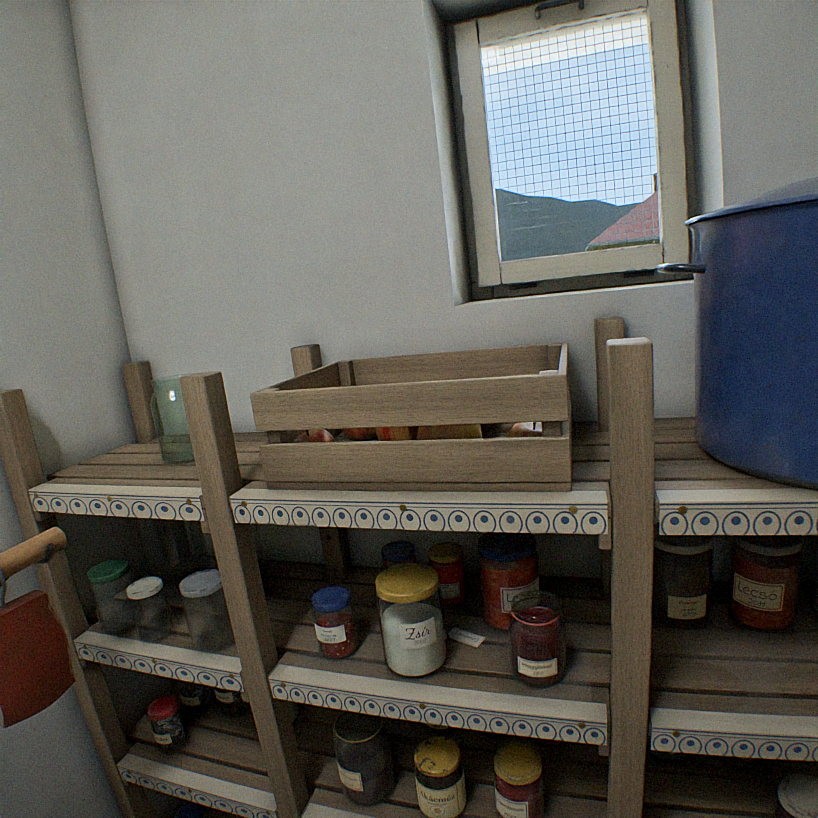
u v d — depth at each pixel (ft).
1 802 2.505
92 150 3.311
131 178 3.264
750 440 1.705
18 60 2.807
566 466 1.823
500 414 1.855
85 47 3.153
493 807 2.542
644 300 2.513
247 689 2.478
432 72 2.623
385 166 2.754
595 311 2.597
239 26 2.815
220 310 3.279
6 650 1.989
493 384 1.838
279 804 2.627
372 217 2.841
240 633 2.397
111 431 3.413
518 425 2.007
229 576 2.331
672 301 2.474
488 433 2.575
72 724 2.969
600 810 2.434
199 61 2.937
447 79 2.972
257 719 2.509
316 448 2.124
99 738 3.019
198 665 2.551
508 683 2.198
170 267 3.324
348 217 2.882
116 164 3.276
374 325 2.982
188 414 2.188
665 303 2.486
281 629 2.787
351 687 2.290
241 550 2.306
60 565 2.826
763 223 1.527
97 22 3.085
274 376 3.266
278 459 2.195
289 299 3.111
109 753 3.027
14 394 2.630
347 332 3.044
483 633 2.558
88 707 2.970
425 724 3.119
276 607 3.008
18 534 2.764
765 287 1.562
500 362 2.696
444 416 1.922
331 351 3.104
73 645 2.863
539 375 1.785
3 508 2.694
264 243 3.077
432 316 2.865
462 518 1.907
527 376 1.797
